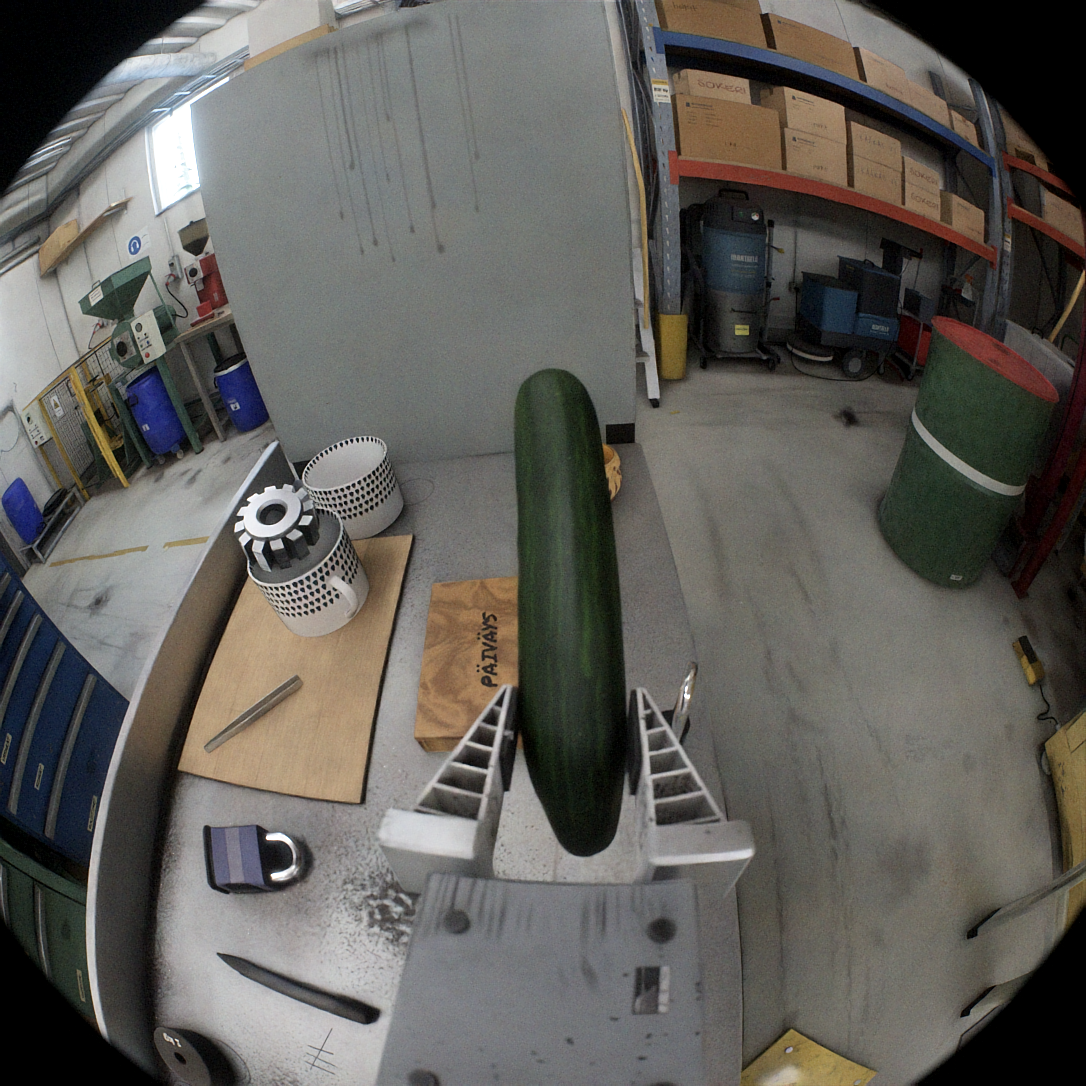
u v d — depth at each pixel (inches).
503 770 5.59
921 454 50.38
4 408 68.35
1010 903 19.39
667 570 18.16
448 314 20.15
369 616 17.76
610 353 21.61
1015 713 37.09
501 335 20.99
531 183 15.73
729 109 57.64
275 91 10.44
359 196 15.59
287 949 9.08
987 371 34.03
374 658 16.37
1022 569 52.58
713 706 48.73
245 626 17.95
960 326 43.43
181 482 99.43
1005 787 31.09
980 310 94.04
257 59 9.28
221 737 13.87
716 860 3.75
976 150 37.61
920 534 54.07
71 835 27.77
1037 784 28.60
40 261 60.65
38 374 83.58
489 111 13.12
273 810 12.50
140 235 81.14
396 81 11.50
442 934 3.13
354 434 24.63
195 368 94.98
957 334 40.40
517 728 6.57
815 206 86.95
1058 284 53.38
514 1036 2.23
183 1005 6.26
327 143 13.35
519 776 13.19
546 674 6.18
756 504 70.47
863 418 87.26
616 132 13.81
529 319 20.43
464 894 3.53
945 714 41.09
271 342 20.32
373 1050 6.86
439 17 8.93
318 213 15.89
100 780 37.19
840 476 73.68
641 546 19.19
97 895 6.83
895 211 64.24
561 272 18.77
